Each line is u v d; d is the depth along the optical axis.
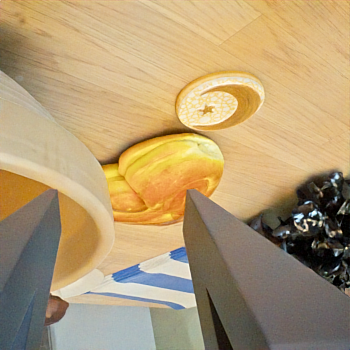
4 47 0.335
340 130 0.529
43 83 0.378
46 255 0.081
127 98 0.416
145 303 1.059
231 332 0.065
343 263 0.635
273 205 0.686
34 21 0.320
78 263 0.376
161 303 1.050
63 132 0.265
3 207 0.417
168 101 0.430
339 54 0.409
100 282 0.803
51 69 0.366
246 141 0.515
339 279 0.715
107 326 3.072
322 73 0.430
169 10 0.335
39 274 0.077
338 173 0.603
